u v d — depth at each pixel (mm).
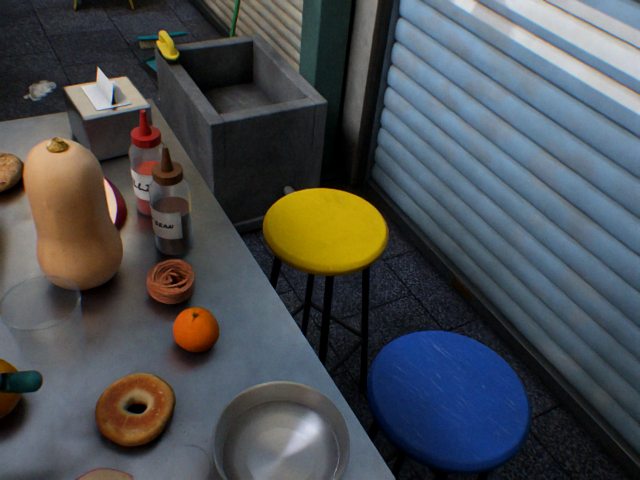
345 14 2361
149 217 998
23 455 684
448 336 1259
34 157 737
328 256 1410
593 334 1822
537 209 1904
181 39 3749
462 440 1085
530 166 1865
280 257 1419
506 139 1921
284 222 1488
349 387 1967
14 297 850
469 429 1103
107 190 968
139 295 871
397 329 2165
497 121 1943
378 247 1447
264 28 3297
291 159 2363
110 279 890
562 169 1766
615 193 1628
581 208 1741
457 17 1976
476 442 1084
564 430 1917
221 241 969
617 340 1770
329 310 1515
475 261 2226
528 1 1720
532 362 2060
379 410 1116
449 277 2350
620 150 1581
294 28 2989
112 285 881
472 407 1140
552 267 1893
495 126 1951
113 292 871
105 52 3537
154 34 3767
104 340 808
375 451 721
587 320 1834
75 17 3842
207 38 3791
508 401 1154
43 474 670
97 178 772
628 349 1732
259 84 2672
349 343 2100
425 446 1069
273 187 2409
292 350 820
